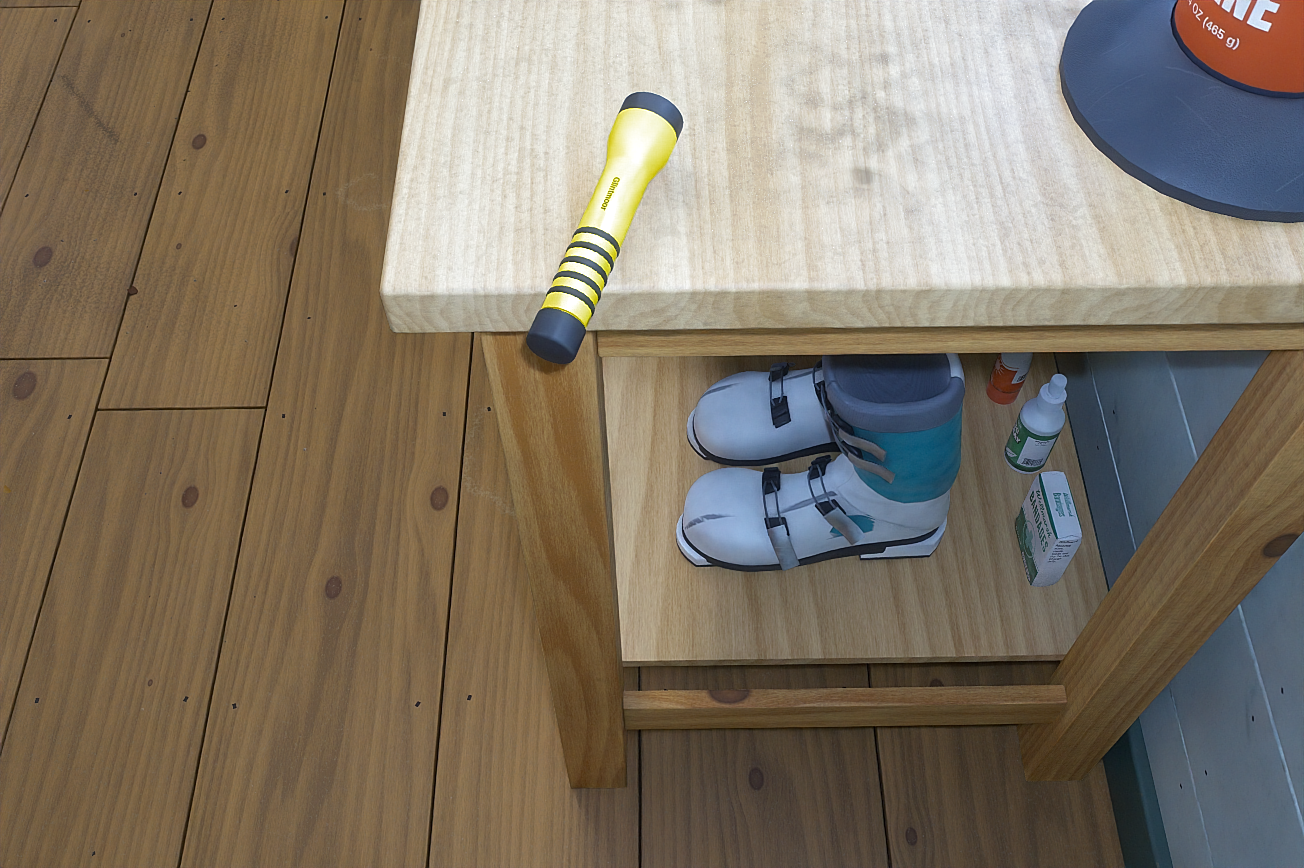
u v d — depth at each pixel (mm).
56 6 2140
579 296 596
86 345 1735
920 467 1147
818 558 1295
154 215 1869
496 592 1526
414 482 1612
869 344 748
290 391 1691
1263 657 1066
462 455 1644
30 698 1452
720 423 1332
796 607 1290
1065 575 1309
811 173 668
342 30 2099
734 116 692
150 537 1569
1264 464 841
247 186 1901
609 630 1039
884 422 1071
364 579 1536
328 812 1378
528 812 1378
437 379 1701
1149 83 665
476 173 669
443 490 1605
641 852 1356
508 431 786
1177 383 1237
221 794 1389
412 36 2090
